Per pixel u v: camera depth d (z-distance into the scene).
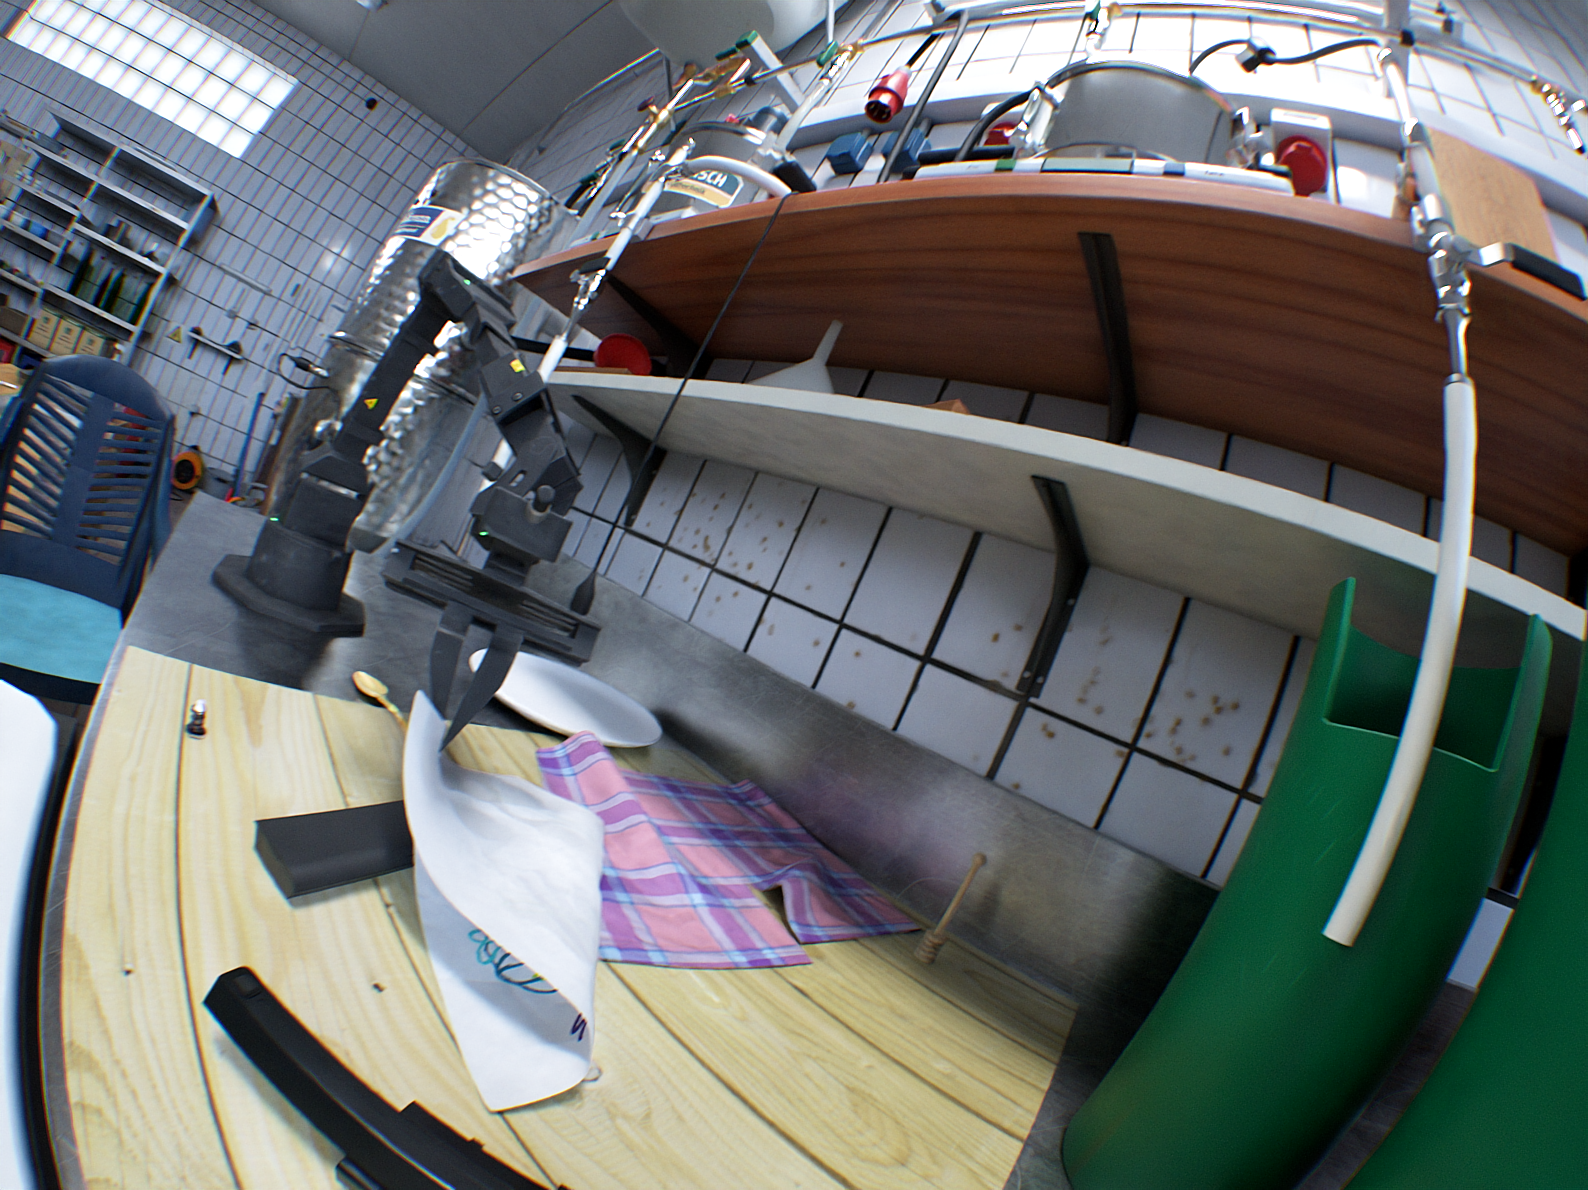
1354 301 0.274
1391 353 0.285
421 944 0.228
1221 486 0.317
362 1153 0.091
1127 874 0.466
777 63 1.048
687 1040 0.255
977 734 0.607
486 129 3.224
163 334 2.283
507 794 0.389
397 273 0.966
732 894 0.442
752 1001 0.312
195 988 0.114
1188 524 0.372
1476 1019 0.070
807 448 0.650
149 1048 0.075
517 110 2.942
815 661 0.745
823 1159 0.196
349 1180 0.083
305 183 2.678
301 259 2.913
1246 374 0.428
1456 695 0.224
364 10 1.894
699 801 0.619
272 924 0.175
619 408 0.847
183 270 2.221
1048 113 0.422
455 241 0.989
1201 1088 0.175
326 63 2.300
